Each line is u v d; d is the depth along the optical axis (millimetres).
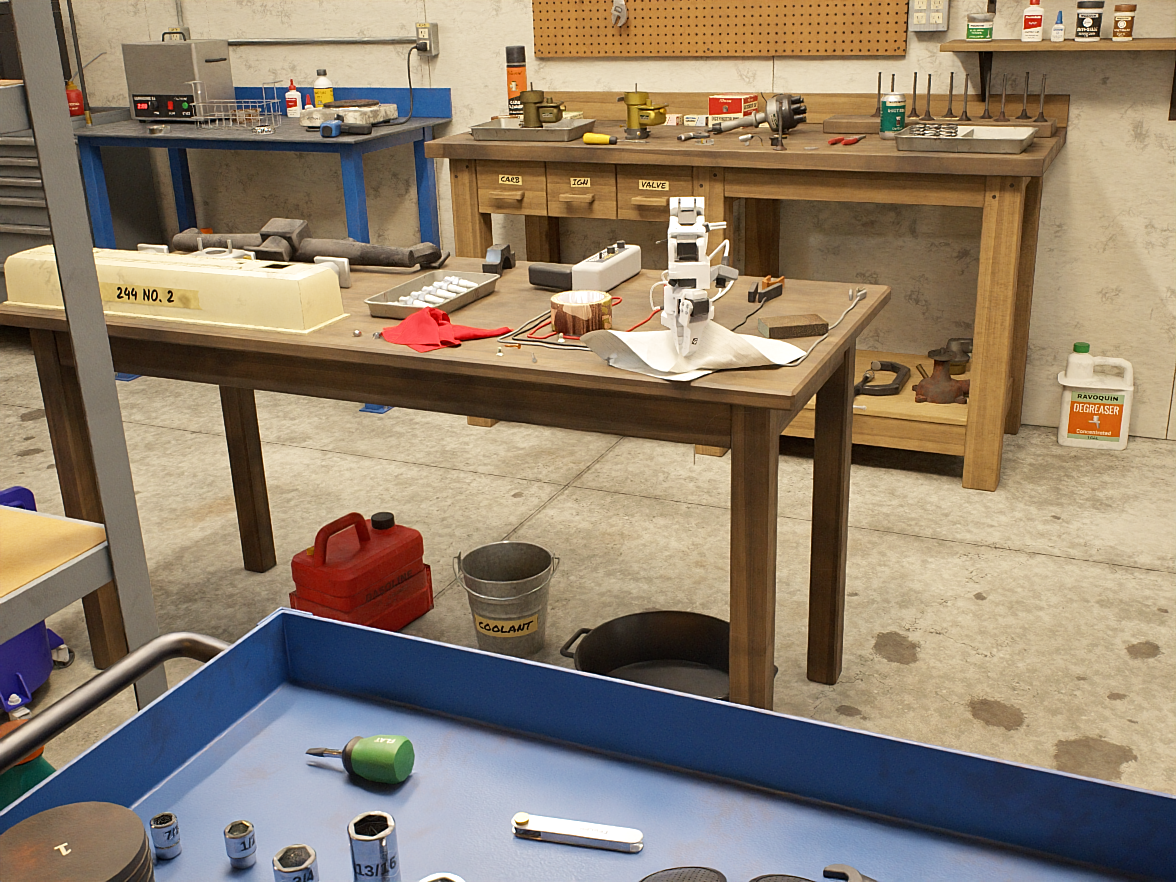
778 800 920
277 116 4240
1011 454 3676
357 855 802
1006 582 2930
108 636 2651
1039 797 842
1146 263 3600
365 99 4269
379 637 1044
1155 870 825
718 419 1896
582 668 2498
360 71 4457
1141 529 3172
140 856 753
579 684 973
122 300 2300
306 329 2151
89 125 4549
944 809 876
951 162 3134
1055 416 3850
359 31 4406
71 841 761
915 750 870
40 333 2428
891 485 3491
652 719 955
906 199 3263
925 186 3232
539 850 877
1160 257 3579
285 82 4603
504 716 1016
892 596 2885
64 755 2400
